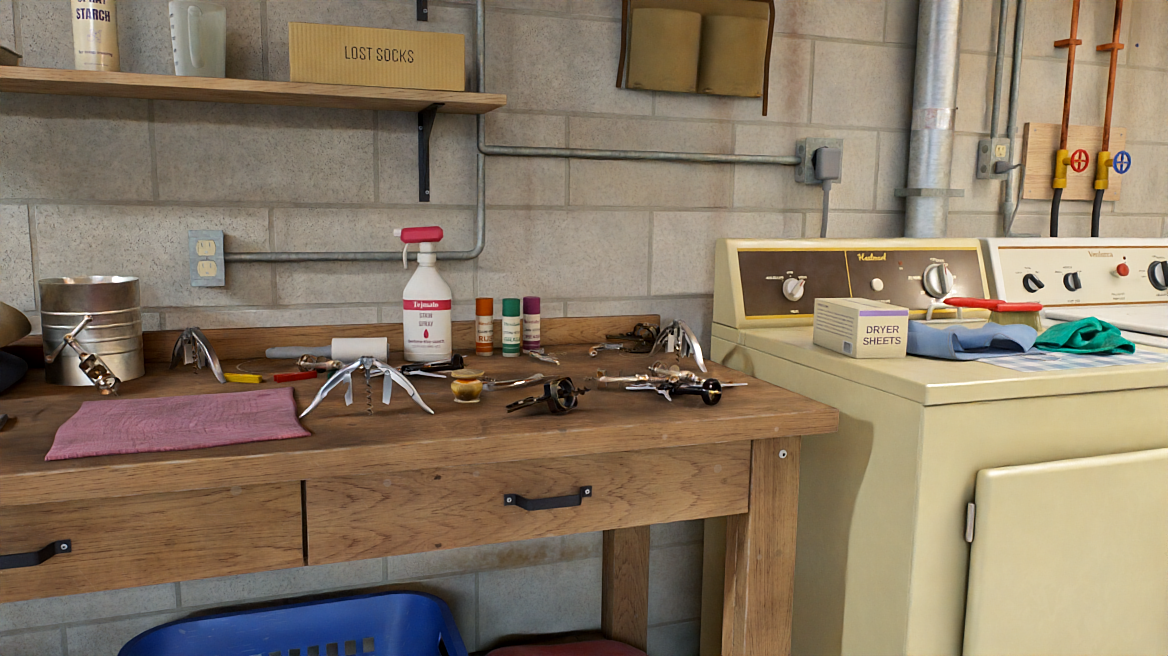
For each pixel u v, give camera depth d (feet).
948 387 4.204
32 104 4.999
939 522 4.322
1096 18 7.576
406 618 5.492
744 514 4.526
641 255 6.427
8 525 3.327
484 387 4.700
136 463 3.342
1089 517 4.519
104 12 4.668
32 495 3.221
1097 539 4.562
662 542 6.827
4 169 4.997
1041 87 7.471
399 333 5.823
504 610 6.452
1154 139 8.006
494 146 5.843
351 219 5.688
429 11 5.672
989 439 4.357
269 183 5.487
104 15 4.670
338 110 5.566
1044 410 4.457
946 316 6.487
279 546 3.686
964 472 4.332
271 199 5.505
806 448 5.150
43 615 5.393
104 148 5.152
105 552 3.457
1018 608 4.436
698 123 6.432
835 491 4.891
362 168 5.666
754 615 4.568
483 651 6.388
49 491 3.238
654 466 4.244
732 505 4.429
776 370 5.436
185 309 5.432
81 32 4.641
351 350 5.284
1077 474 4.445
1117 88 7.769
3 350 5.056
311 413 4.154
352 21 5.521
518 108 5.965
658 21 5.968
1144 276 7.325
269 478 3.502
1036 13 7.347
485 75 5.851
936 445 4.246
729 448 4.375
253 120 5.405
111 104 5.132
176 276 5.380
